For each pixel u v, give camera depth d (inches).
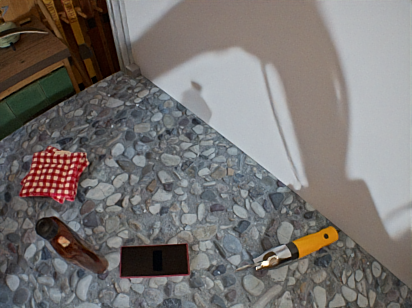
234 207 23.24
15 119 34.29
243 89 21.16
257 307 18.31
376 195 16.95
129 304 17.86
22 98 33.14
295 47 15.10
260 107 21.00
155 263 19.53
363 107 14.03
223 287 19.14
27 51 33.13
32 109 35.68
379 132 14.11
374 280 19.53
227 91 22.86
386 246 18.78
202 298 18.56
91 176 24.13
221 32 18.83
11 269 18.15
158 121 28.70
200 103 27.36
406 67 10.67
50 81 35.11
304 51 14.81
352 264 20.43
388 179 15.40
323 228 22.40
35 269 18.50
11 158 24.62
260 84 19.39
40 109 36.85
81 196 22.82
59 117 28.37
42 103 36.46
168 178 24.58
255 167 25.90
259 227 22.25
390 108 12.68
